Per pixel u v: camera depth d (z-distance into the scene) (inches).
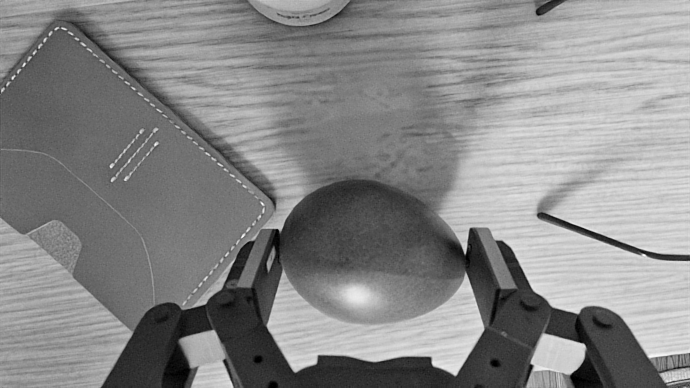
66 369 7.74
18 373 7.75
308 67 7.58
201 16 7.57
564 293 7.67
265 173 7.63
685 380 37.07
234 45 7.58
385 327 7.70
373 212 5.53
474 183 7.62
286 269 5.96
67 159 7.46
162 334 4.45
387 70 7.56
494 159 7.61
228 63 7.59
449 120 7.60
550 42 7.55
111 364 7.74
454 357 7.71
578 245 7.64
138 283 7.54
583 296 7.67
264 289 5.54
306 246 5.56
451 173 7.62
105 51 7.59
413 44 7.56
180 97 7.61
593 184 7.61
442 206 7.64
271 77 7.59
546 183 7.62
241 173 7.45
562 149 7.60
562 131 7.59
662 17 7.53
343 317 5.80
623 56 7.55
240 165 7.63
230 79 7.59
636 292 7.66
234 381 4.35
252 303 5.18
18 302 7.71
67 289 7.70
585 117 7.58
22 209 7.50
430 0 7.54
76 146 7.46
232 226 7.45
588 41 7.55
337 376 3.93
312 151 7.62
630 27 7.54
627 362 3.87
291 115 7.61
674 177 7.60
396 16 7.55
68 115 7.43
